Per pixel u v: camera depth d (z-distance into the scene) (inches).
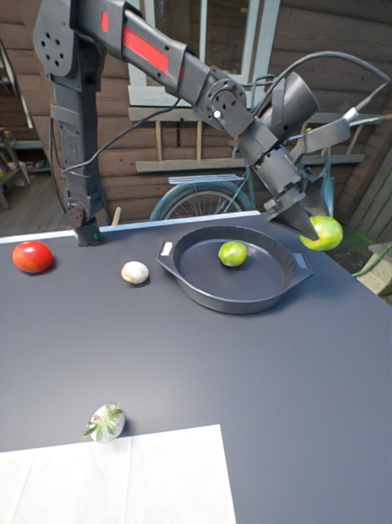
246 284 17.61
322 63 55.23
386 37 55.33
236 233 22.20
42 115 47.70
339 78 58.62
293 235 24.36
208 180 47.86
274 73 53.75
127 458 9.18
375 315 15.74
